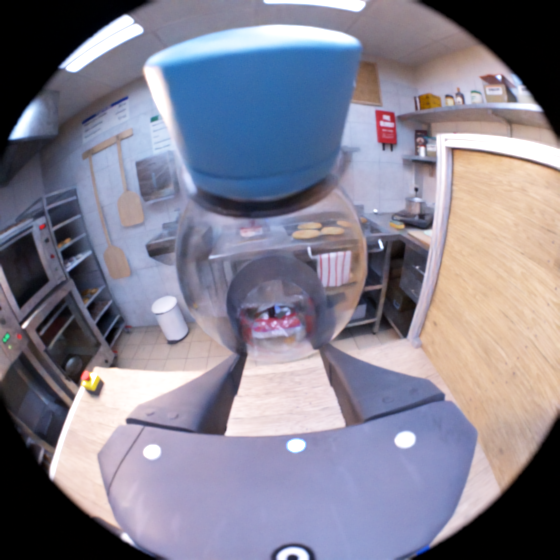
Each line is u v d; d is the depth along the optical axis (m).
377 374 0.091
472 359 0.391
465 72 0.609
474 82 0.595
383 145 1.437
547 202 0.149
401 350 0.653
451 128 1.046
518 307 0.254
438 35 0.458
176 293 1.903
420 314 0.606
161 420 0.066
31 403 0.679
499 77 0.315
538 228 0.185
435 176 1.438
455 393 0.439
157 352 1.708
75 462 0.258
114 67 0.625
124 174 1.289
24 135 0.336
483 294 0.362
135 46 0.523
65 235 1.427
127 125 1.129
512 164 0.207
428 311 0.599
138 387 0.587
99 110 0.976
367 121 1.354
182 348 1.755
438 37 0.480
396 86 1.180
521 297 0.246
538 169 0.146
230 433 0.469
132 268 1.724
